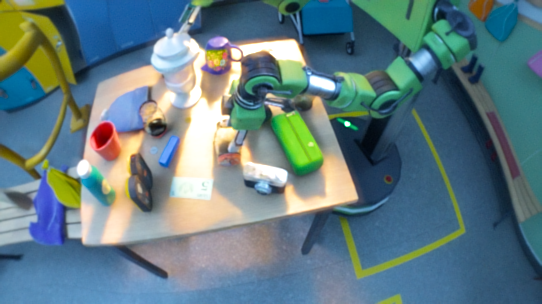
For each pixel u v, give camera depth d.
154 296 1.375
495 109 1.675
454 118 2.040
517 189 1.324
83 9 1.518
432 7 0.535
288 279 1.467
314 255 1.533
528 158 1.355
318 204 0.821
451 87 2.223
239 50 1.011
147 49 2.343
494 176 1.630
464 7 1.611
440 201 1.689
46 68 1.798
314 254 1.536
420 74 0.606
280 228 1.604
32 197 1.118
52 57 1.229
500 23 1.277
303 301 1.408
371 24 2.588
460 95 1.994
